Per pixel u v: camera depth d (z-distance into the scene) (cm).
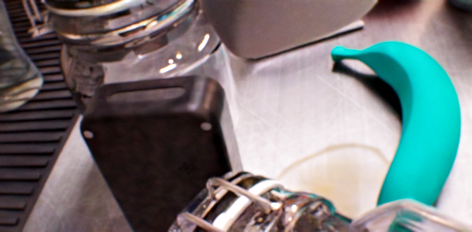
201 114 17.9
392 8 43.6
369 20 42.6
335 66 38.2
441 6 42.5
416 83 29.4
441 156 25.1
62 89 42.5
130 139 19.1
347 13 5.9
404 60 31.5
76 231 29.9
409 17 41.9
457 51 37.0
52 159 35.4
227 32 5.4
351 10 5.9
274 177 30.5
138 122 18.4
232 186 13.9
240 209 14.9
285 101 36.0
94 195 32.1
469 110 31.7
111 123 18.6
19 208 31.7
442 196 26.9
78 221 30.5
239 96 37.5
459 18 40.5
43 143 37.2
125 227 29.5
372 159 30.1
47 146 36.8
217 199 15.3
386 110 33.3
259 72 39.4
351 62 38.3
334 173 29.8
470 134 30.1
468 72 34.8
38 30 26.3
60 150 36.1
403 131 28.1
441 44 38.0
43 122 39.3
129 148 19.5
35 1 60.7
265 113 35.4
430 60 31.0
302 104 35.4
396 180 24.6
